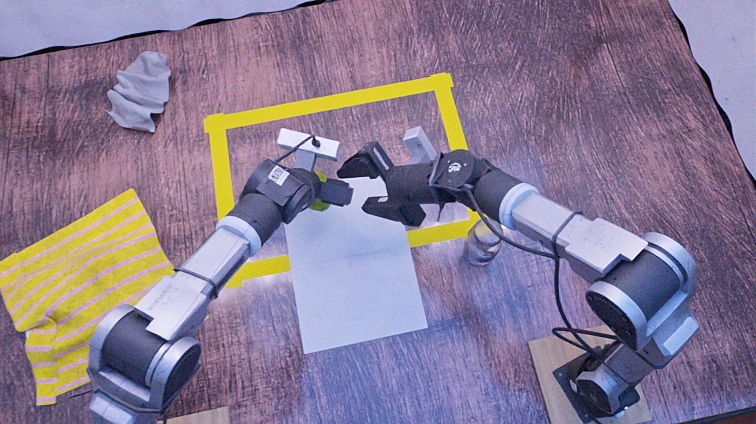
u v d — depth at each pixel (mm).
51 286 976
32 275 999
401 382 954
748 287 995
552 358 952
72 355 976
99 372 607
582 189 1063
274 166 759
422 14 1205
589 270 599
